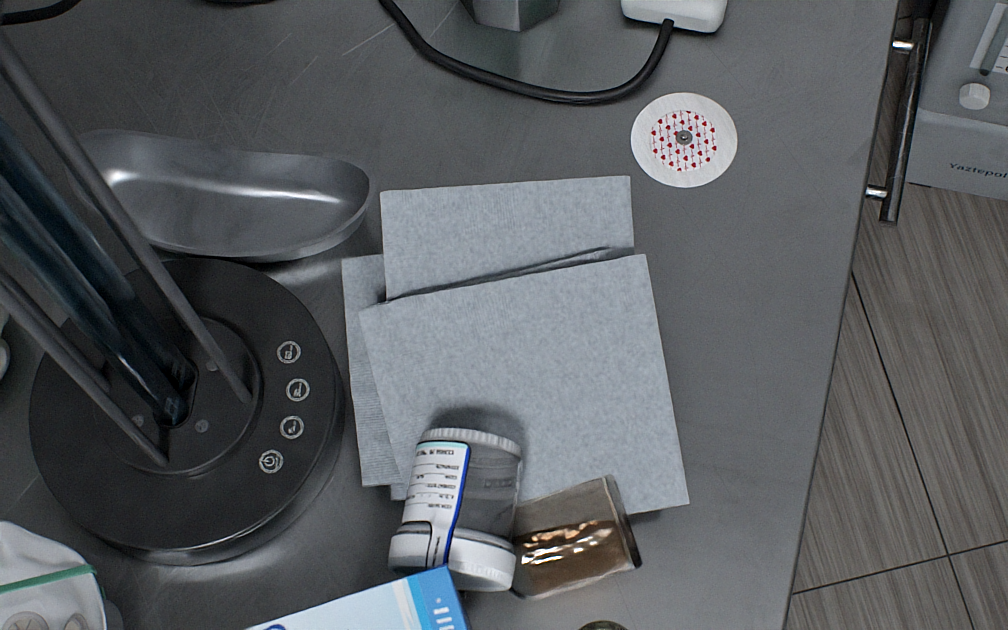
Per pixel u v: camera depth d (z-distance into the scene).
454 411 0.826
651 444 0.817
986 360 1.711
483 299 0.826
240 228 0.921
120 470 0.837
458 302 0.828
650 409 0.818
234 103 0.952
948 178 1.701
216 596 0.847
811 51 0.947
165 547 0.821
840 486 1.670
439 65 0.955
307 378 0.849
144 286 0.874
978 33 1.443
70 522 0.865
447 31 0.963
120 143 0.917
